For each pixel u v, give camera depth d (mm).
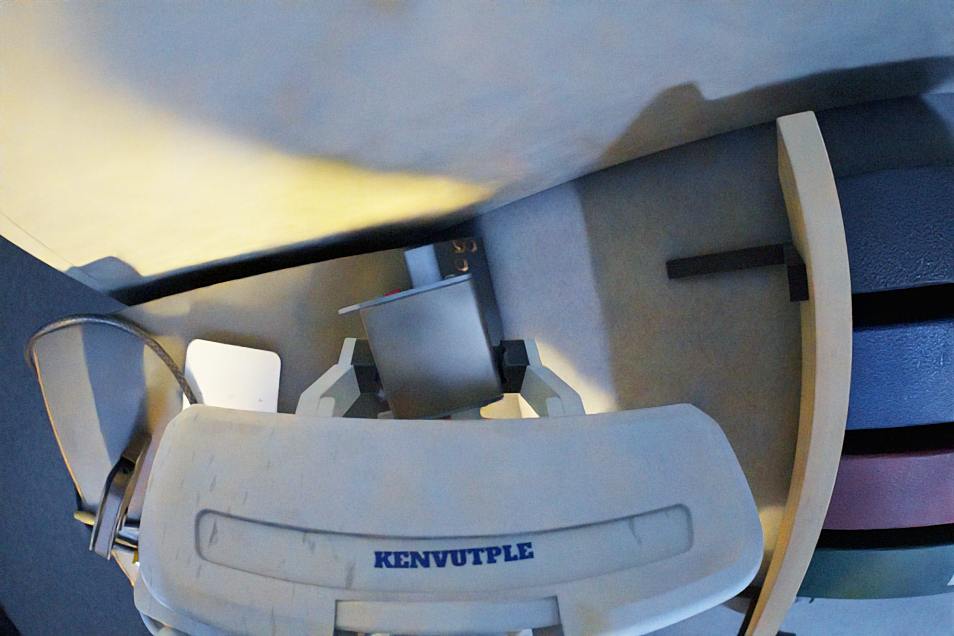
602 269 449
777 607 124
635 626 53
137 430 248
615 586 67
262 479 85
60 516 470
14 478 357
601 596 64
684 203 349
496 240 571
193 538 65
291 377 377
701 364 374
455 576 74
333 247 509
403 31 101
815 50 102
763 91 172
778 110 206
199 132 113
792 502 174
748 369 330
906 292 109
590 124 236
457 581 73
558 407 124
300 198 254
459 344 136
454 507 87
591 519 85
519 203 520
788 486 297
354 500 85
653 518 86
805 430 158
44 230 95
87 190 98
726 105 204
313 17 79
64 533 459
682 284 374
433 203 403
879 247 88
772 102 190
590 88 175
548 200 482
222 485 80
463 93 162
